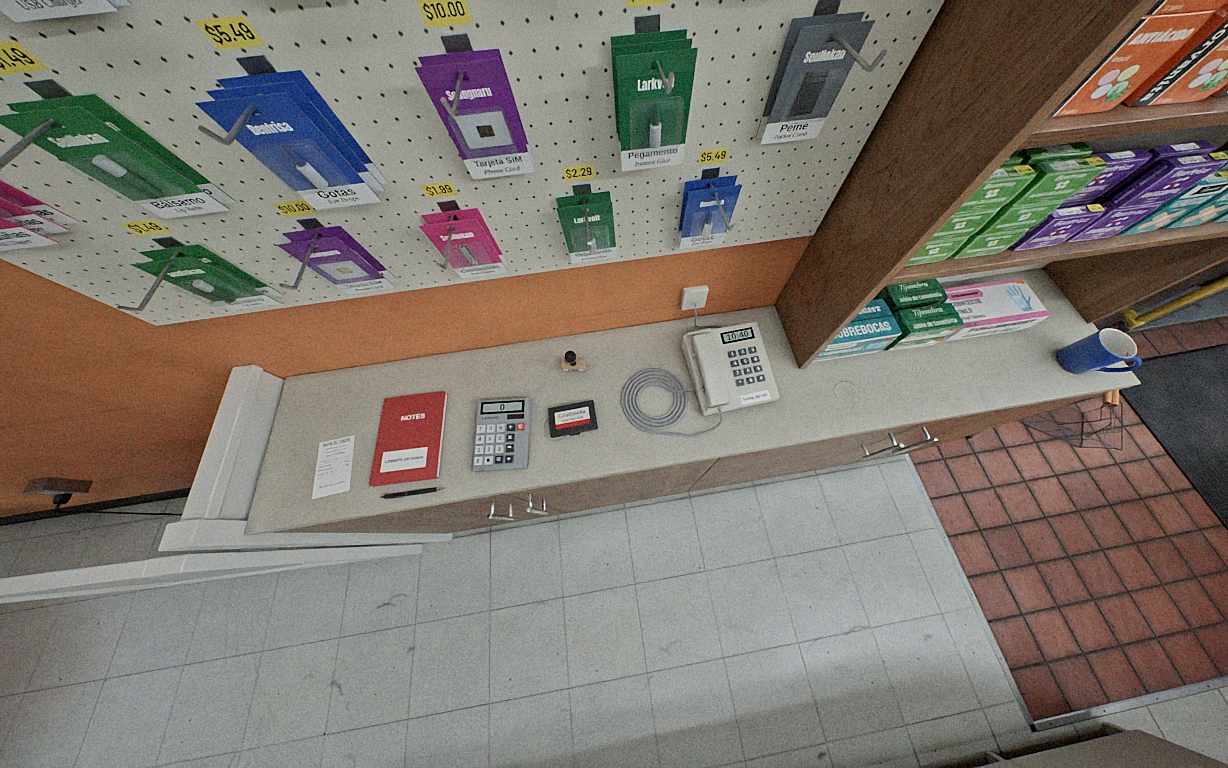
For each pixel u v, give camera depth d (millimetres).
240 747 1283
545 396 865
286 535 839
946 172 442
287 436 834
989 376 868
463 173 494
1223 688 1303
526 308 810
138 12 315
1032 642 1374
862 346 847
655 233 651
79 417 919
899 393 854
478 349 922
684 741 1273
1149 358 1867
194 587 1498
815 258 744
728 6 378
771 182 590
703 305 884
